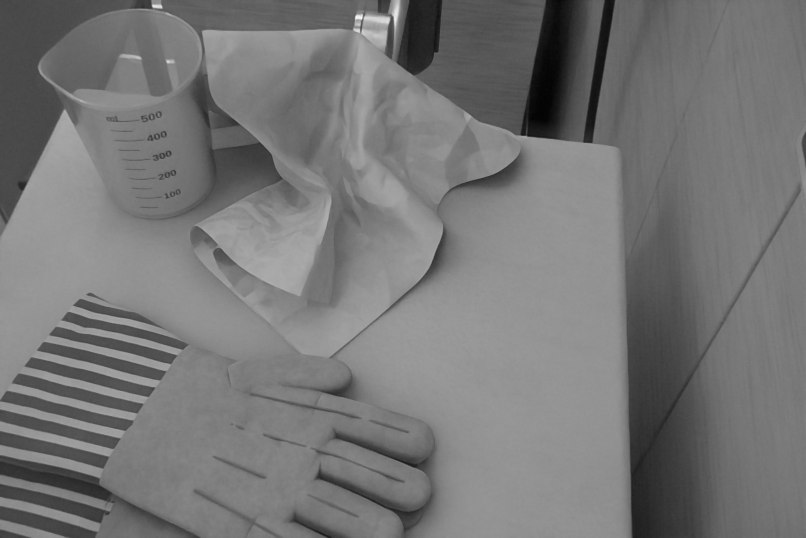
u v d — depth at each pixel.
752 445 0.509
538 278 0.611
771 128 0.540
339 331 0.580
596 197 0.655
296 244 0.559
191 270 0.609
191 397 0.523
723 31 0.671
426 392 0.558
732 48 0.642
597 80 1.057
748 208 0.565
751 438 0.511
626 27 1.116
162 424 0.513
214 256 0.600
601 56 1.028
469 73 1.599
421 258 0.603
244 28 1.583
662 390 0.726
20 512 0.498
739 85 0.615
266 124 0.605
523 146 0.683
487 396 0.557
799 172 0.480
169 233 0.627
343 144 0.629
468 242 0.628
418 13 1.184
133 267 0.609
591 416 0.550
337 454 0.505
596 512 0.514
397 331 0.583
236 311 0.590
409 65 1.256
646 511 0.731
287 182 0.648
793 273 0.478
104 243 0.621
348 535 0.482
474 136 0.627
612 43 1.216
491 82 1.609
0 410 0.517
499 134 0.636
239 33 0.580
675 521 0.644
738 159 0.597
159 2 3.283
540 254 0.623
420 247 0.598
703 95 0.707
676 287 0.720
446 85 1.628
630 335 0.875
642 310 0.834
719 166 0.640
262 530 0.478
